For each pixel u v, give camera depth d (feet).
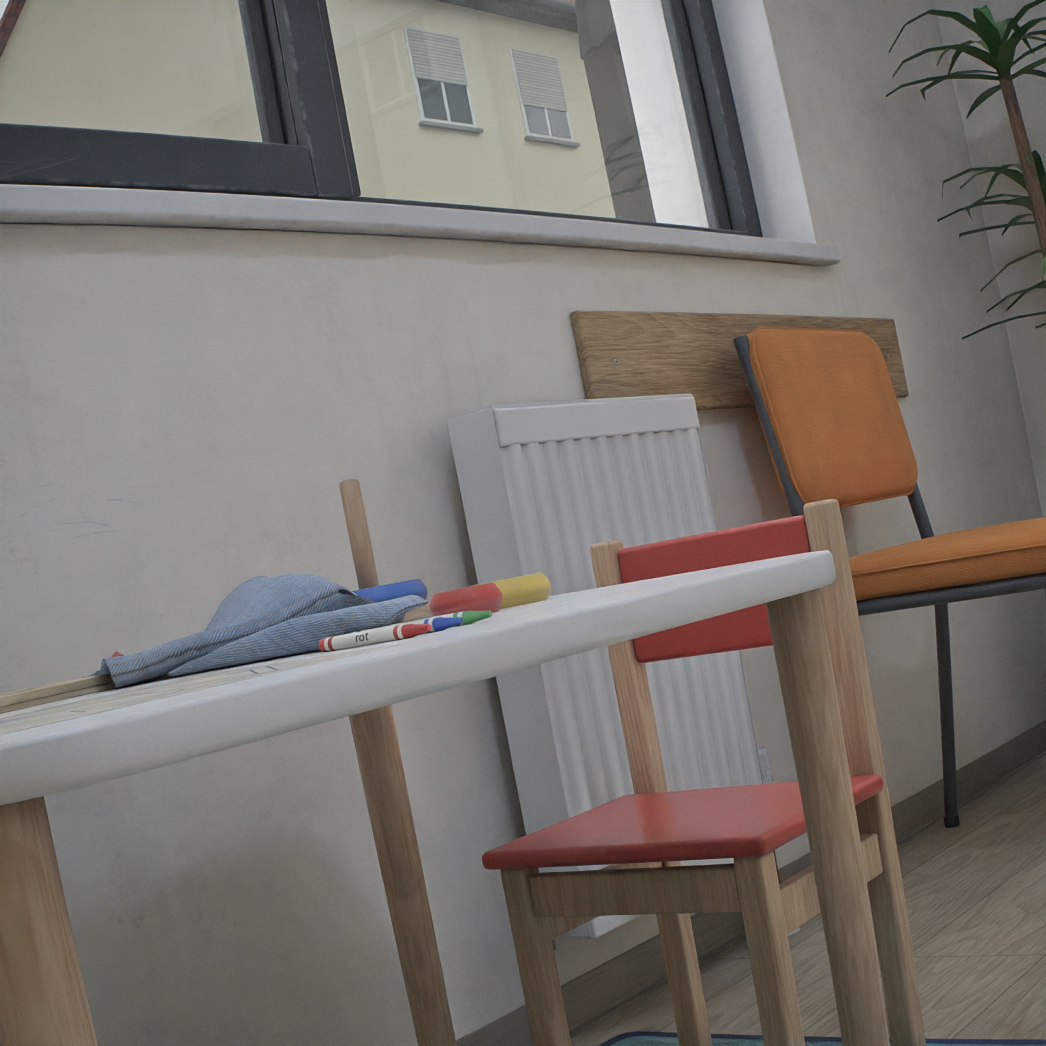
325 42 6.182
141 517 4.882
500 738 6.063
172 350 5.040
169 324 5.041
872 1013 3.933
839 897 3.914
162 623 4.903
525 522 5.801
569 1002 6.187
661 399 6.566
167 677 3.718
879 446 7.951
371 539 5.649
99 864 4.623
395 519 5.754
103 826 4.650
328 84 6.067
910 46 9.973
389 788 4.813
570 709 5.906
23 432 4.574
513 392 6.352
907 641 8.793
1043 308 10.370
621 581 5.441
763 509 7.738
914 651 8.848
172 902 4.811
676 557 5.286
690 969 5.510
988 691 9.590
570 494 6.046
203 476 5.089
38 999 2.095
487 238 6.299
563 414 6.038
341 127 6.205
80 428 4.735
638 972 6.548
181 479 5.019
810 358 7.587
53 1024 2.102
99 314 4.828
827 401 7.607
